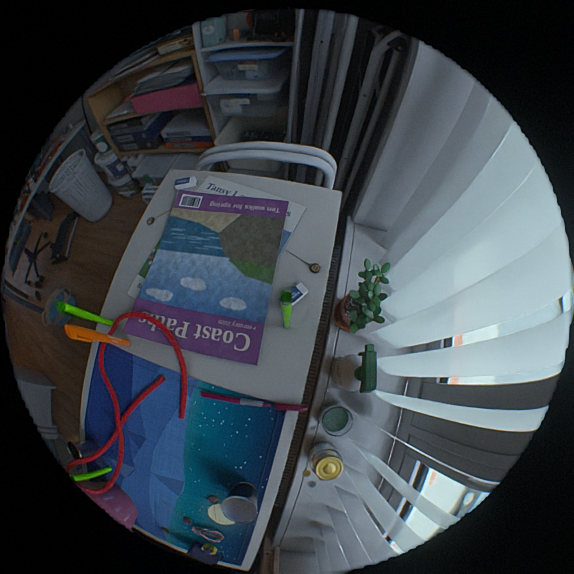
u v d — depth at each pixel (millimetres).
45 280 1341
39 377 977
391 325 521
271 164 986
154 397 300
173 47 493
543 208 138
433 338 434
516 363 184
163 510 235
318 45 373
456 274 348
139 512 224
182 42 473
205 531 220
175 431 285
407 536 186
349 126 631
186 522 228
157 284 345
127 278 358
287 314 248
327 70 671
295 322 339
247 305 338
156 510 232
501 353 196
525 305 195
